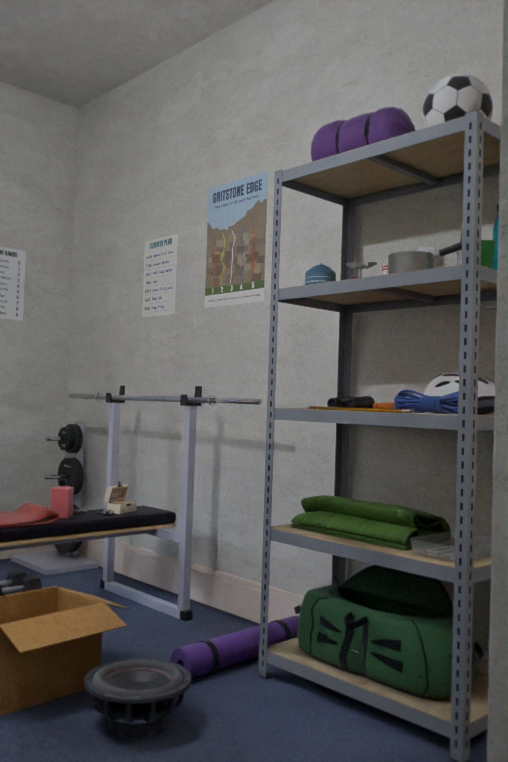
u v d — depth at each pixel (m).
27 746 1.971
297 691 2.410
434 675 2.107
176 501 3.638
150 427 3.834
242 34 3.431
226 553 3.343
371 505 2.369
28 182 4.340
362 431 2.796
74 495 4.207
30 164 4.349
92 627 2.265
